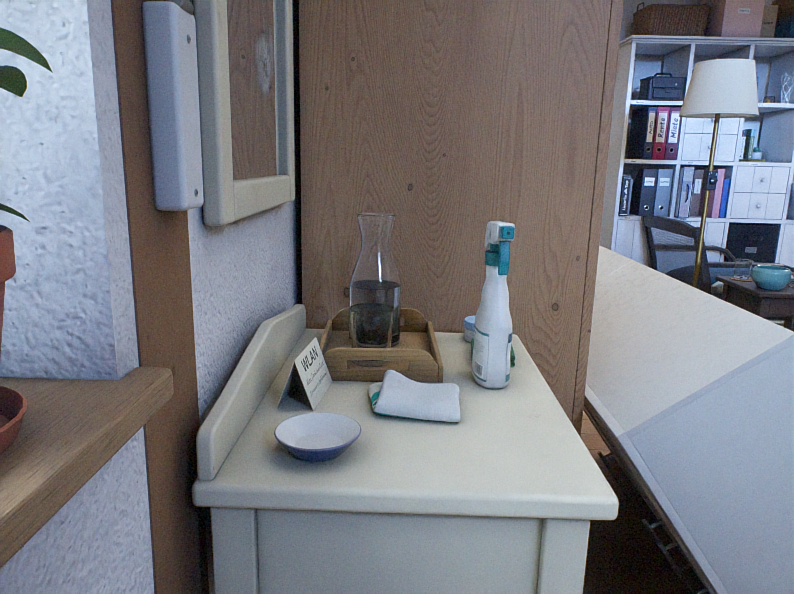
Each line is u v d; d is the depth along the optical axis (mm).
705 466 1092
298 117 1206
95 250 450
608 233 4008
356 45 1102
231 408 653
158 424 548
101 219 444
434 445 685
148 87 504
